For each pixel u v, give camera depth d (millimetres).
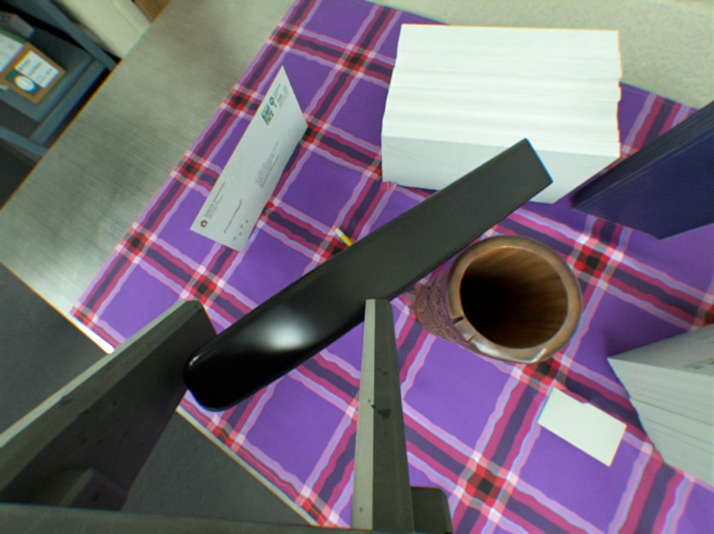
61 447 51
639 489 282
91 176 463
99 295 411
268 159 371
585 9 346
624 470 287
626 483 285
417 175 350
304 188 406
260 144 345
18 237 454
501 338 193
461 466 306
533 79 280
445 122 281
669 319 311
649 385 268
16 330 1340
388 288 89
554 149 261
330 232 386
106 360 66
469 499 299
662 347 288
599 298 325
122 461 63
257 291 381
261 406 347
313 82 446
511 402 313
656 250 328
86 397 56
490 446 307
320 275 84
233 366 75
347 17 466
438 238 97
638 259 326
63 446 51
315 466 325
